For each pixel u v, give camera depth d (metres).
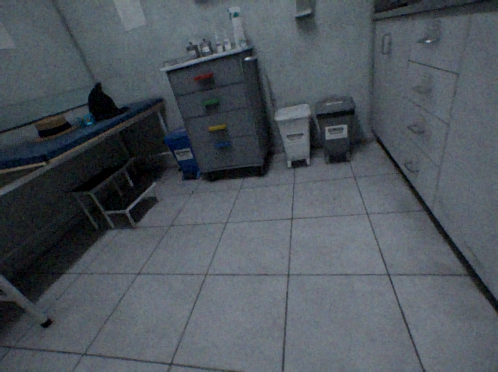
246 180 2.001
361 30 1.729
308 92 2.006
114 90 2.312
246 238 1.402
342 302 0.955
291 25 1.789
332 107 1.747
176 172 2.488
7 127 1.605
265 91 2.064
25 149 1.413
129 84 2.253
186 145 2.122
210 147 1.900
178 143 2.121
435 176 1.034
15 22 1.731
